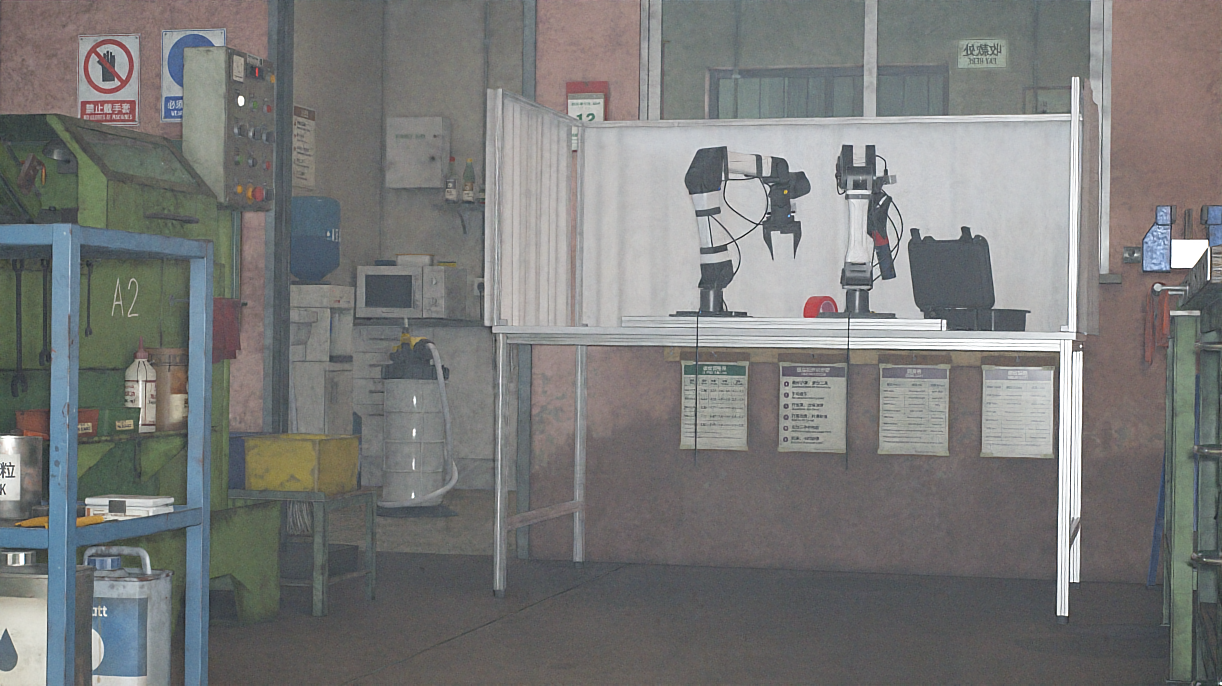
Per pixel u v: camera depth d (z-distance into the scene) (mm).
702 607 5620
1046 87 6505
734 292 6511
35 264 4238
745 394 6641
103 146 4680
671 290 6541
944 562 6504
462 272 10450
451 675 4409
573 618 5357
